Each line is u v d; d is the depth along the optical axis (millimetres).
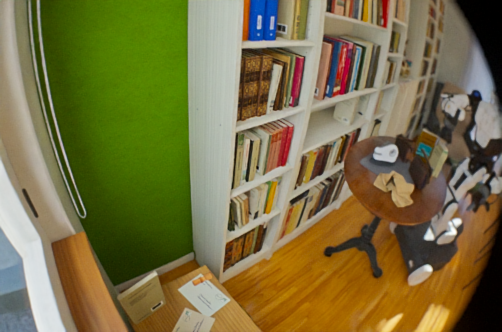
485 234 1532
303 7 786
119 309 890
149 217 1245
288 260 1639
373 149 1360
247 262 1502
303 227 1733
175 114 1038
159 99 962
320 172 1497
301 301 1381
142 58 837
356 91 1286
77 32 657
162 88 944
